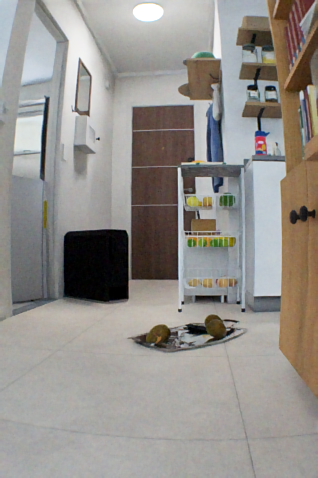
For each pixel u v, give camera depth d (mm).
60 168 2723
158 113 4366
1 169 1834
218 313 2149
